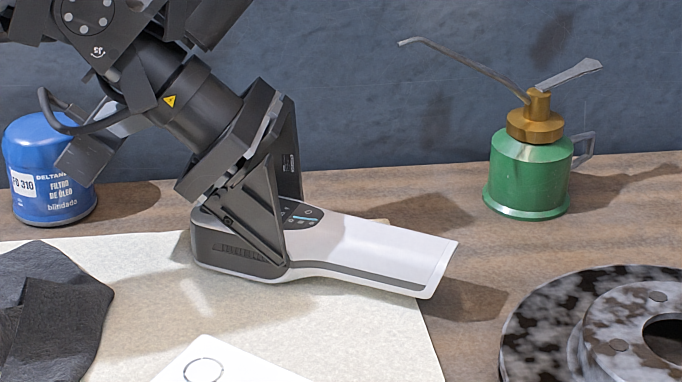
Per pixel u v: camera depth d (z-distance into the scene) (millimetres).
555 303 759
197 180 726
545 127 872
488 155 1009
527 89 880
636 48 968
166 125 736
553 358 702
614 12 945
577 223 895
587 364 679
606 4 939
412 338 747
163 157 962
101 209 910
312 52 926
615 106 999
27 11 639
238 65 923
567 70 888
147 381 701
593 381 673
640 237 876
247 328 756
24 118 877
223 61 919
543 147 876
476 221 897
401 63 943
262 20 903
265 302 785
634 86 990
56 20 649
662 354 738
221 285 804
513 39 946
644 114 1008
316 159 985
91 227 884
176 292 794
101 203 920
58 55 895
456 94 968
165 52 718
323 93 949
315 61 931
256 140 720
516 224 893
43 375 694
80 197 882
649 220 901
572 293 770
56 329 723
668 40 968
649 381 645
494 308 785
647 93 996
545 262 841
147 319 763
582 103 992
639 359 664
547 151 875
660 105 1005
